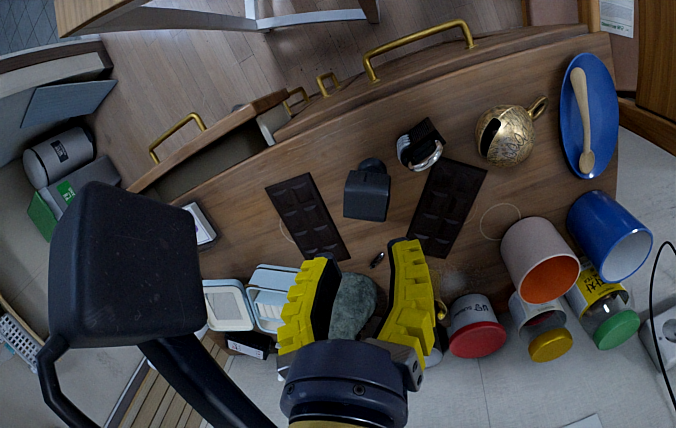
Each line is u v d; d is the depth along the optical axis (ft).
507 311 1.340
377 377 0.284
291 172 1.042
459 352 1.193
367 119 0.908
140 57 3.150
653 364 0.709
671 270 0.941
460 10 2.603
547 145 0.864
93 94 3.161
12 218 2.720
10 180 2.749
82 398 2.965
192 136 3.798
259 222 1.186
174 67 3.236
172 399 4.928
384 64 2.724
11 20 2.469
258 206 1.142
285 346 0.389
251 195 1.116
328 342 0.320
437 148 0.685
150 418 4.140
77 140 3.598
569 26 0.665
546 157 0.888
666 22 0.468
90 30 0.845
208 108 3.546
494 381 1.099
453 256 1.172
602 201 0.838
